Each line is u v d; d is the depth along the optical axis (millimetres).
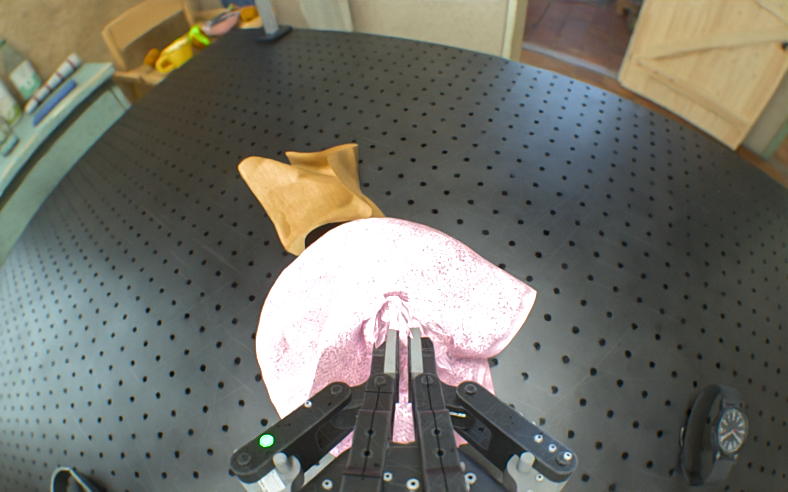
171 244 307
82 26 665
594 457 176
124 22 692
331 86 422
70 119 495
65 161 523
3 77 468
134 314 267
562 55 1867
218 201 330
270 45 537
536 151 324
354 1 764
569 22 2202
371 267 183
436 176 316
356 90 410
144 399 222
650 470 161
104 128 587
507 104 369
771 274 216
